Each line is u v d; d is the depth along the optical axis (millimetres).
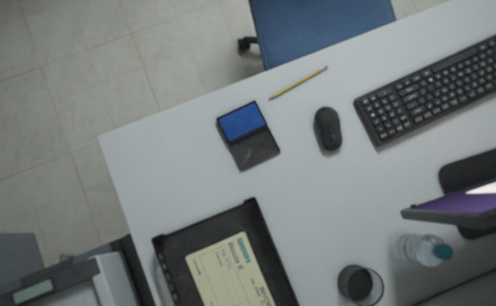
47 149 1815
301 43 1421
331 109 1075
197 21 1923
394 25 1147
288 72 1120
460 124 1102
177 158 1078
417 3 1952
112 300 982
